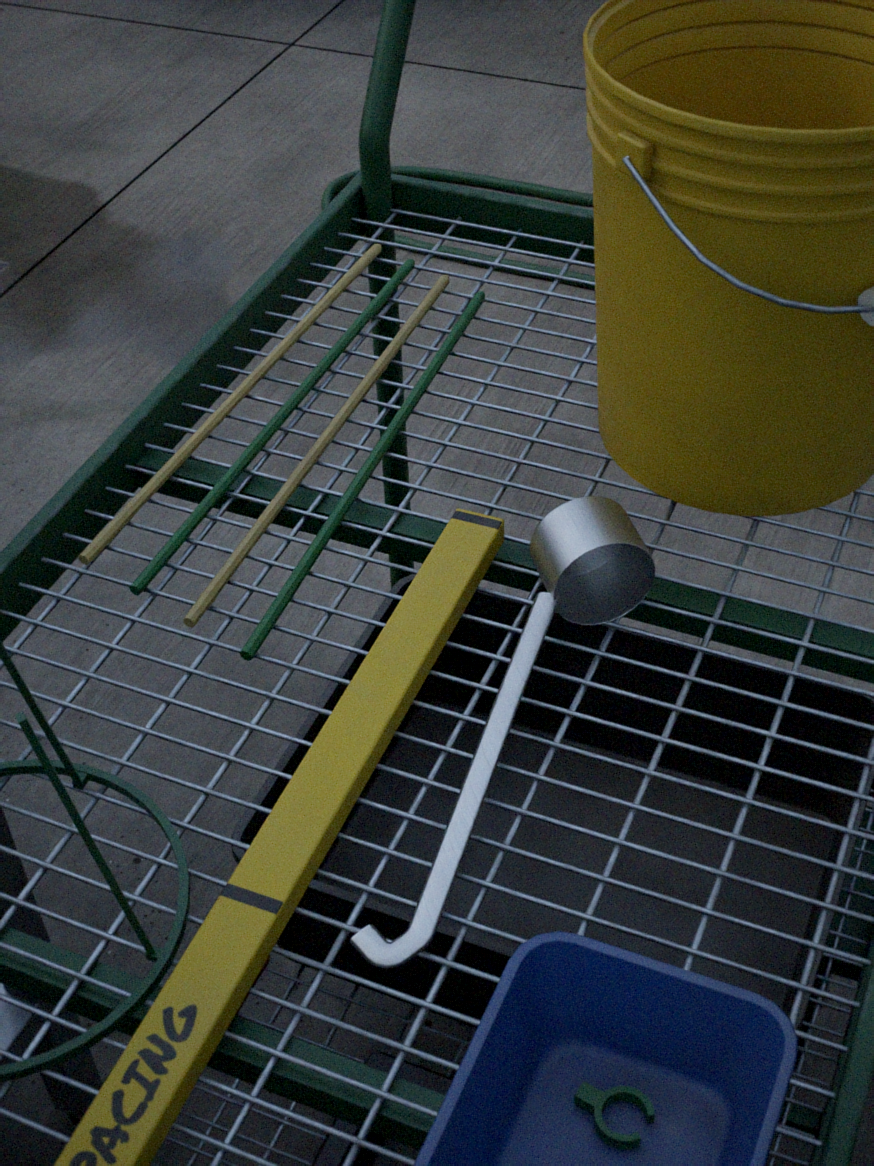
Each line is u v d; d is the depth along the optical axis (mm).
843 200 795
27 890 770
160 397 1043
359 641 1412
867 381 898
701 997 648
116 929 753
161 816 790
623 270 888
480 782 787
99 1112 656
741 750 1437
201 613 903
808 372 876
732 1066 657
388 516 982
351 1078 693
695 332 871
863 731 1358
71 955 746
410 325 1115
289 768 1313
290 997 1604
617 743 1497
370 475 995
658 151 811
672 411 921
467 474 1000
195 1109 1513
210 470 1023
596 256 929
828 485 948
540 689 1497
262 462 1021
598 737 1503
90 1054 1451
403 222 1278
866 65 938
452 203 1246
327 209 1223
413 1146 688
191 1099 1521
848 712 1359
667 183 819
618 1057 681
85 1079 1454
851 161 776
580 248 1208
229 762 829
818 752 1400
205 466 1026
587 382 1070
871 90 943
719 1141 651
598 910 1372
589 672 869
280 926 737
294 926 1286
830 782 1415
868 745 1352
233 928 724
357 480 984
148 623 906
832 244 814
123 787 805
